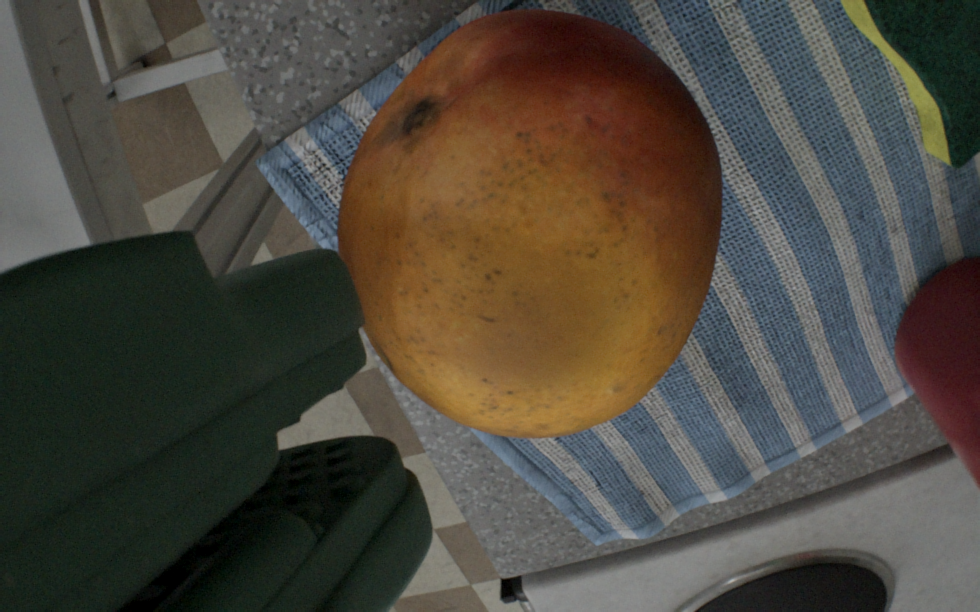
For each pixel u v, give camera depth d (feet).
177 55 3.669
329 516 0.168
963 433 0.899
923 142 0.930
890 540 1.418
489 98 0.605
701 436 1.209
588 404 0.705
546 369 0.644
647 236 0.607
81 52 0.868
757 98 0.899
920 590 1.553
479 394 0.675
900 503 1.349
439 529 5.759
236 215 1.395
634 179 0.593
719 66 0.877
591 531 1.335
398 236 0.618
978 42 0.760
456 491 1.272
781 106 0.905
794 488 1.306
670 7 0.836
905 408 1.210
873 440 1.249
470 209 0.589
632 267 0.610
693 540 1.386
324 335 0.177
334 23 0.840
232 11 0.822
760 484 1.293
